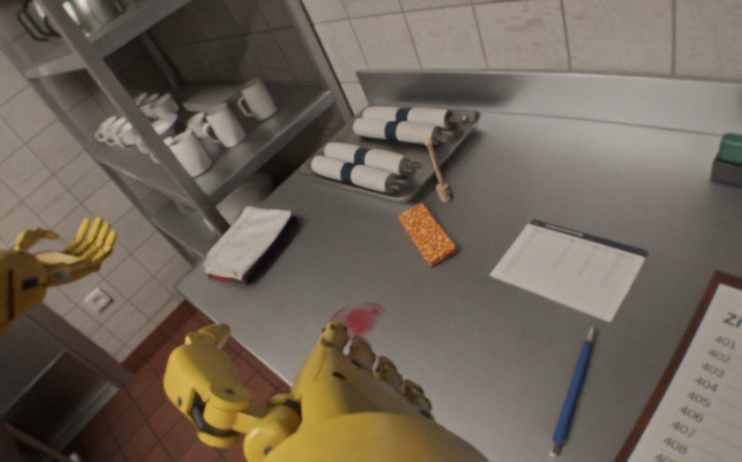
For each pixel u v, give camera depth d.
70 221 1.658
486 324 0.501
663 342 0.408
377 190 0.737
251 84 1.084
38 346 1.736
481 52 0.751
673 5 0.504
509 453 0.396
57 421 1.852
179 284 0.797
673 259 0.464
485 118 0.796
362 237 0.693
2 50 1.354
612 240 0.513
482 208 0.636
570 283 0.494
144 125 0.787
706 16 0.485
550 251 0.535
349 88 1.067
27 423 1.758
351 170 0.769
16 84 1.414
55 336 1.707
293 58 1.127
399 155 0.744
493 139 0.743
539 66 0.697
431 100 0.884
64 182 1.609
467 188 0.679
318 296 0.637
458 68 0.798
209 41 1.349
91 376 1.925
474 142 0.757
